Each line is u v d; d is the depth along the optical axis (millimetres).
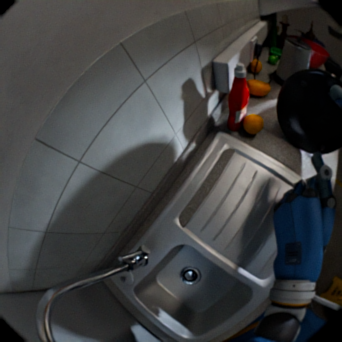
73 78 98
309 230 102
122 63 124
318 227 90
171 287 394
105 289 334
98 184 196
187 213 355
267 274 203
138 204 325
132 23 97
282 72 313
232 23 199
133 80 150
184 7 113
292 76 172
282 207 170
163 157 303
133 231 366
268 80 396
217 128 413
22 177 91
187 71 209
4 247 72
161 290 382
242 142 360
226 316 192
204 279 368
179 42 156
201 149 409
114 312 250
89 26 70
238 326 148
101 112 143
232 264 255
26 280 105
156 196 359
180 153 356
